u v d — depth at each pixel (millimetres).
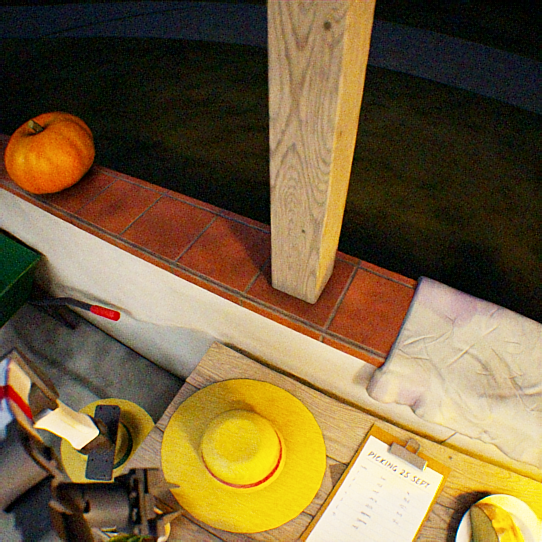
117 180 1104
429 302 790
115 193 1060
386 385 729
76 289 1574
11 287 1348
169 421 862
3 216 1454
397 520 702
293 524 710
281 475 772
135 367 1752
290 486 758
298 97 465
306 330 767
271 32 415
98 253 1100
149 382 1702
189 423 855
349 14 360
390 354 710
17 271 1553
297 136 511
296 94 463
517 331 728
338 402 901
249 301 806
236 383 931
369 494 745
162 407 1621
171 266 875
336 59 403
